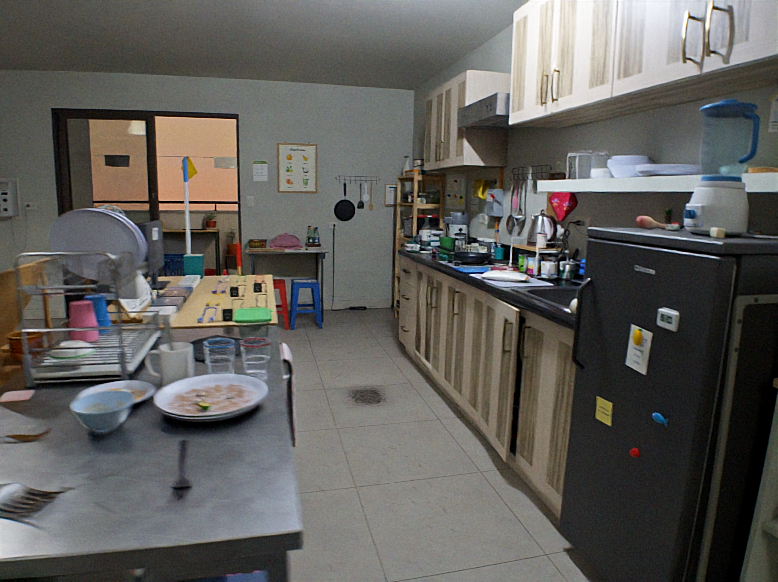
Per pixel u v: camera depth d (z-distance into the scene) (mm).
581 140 2659
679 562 1304
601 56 1985
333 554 1802
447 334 3087
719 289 1169
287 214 5479
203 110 5087
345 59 4342
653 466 1378
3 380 1293
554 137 2909
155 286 2514
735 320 1183
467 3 3005
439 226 4777
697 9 1516
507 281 2567
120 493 786
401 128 5612
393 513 2055
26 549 644
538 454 2063
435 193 4972
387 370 3783
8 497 744
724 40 1429
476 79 3337
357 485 2254
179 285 2476
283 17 3305
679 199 2025
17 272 1150
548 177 2953
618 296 1514
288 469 879
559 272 2715
